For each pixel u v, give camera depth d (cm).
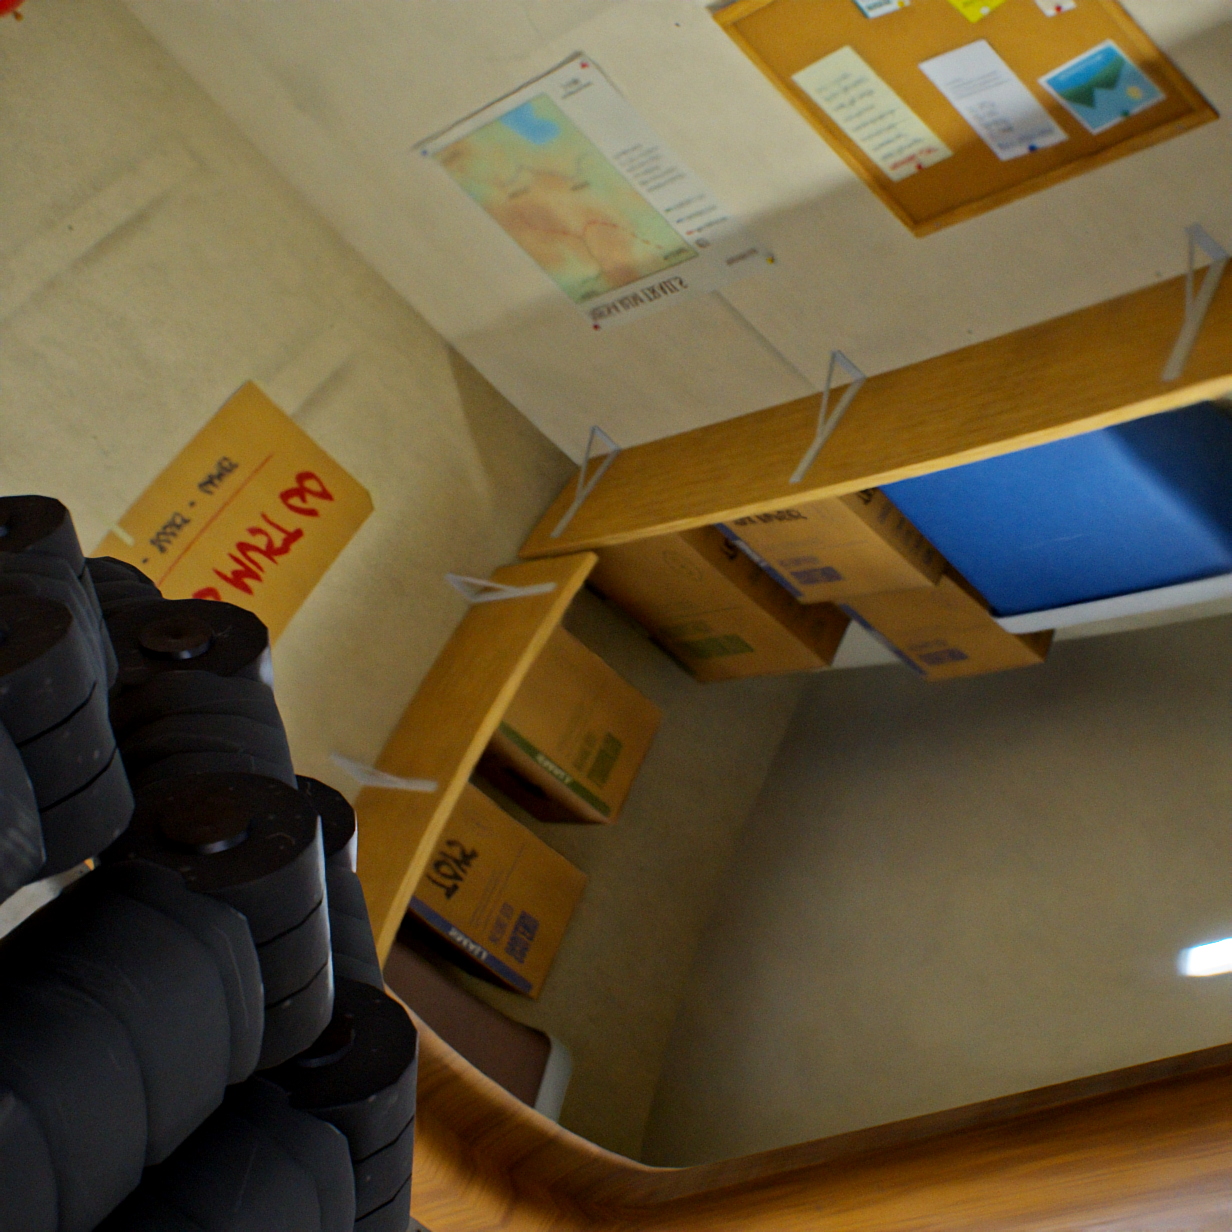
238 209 44.6
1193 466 36.7
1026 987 44.6
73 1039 15.8
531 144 40.1
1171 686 39.1
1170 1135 43.9
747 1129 51.4
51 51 44.9
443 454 45.2
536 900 51.0
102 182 46.1
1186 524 37.3
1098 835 41.7
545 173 40.3
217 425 48.2
